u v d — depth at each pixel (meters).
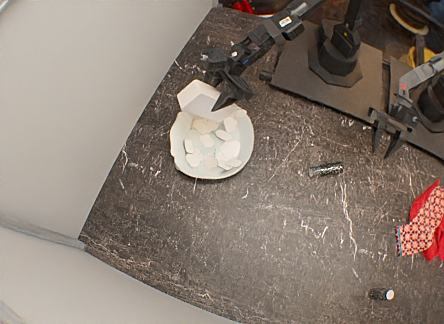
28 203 0.499
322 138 0.850
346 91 0.873
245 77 0.934
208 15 1.058
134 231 0.754
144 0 0.628
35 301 0.216
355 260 0.713
